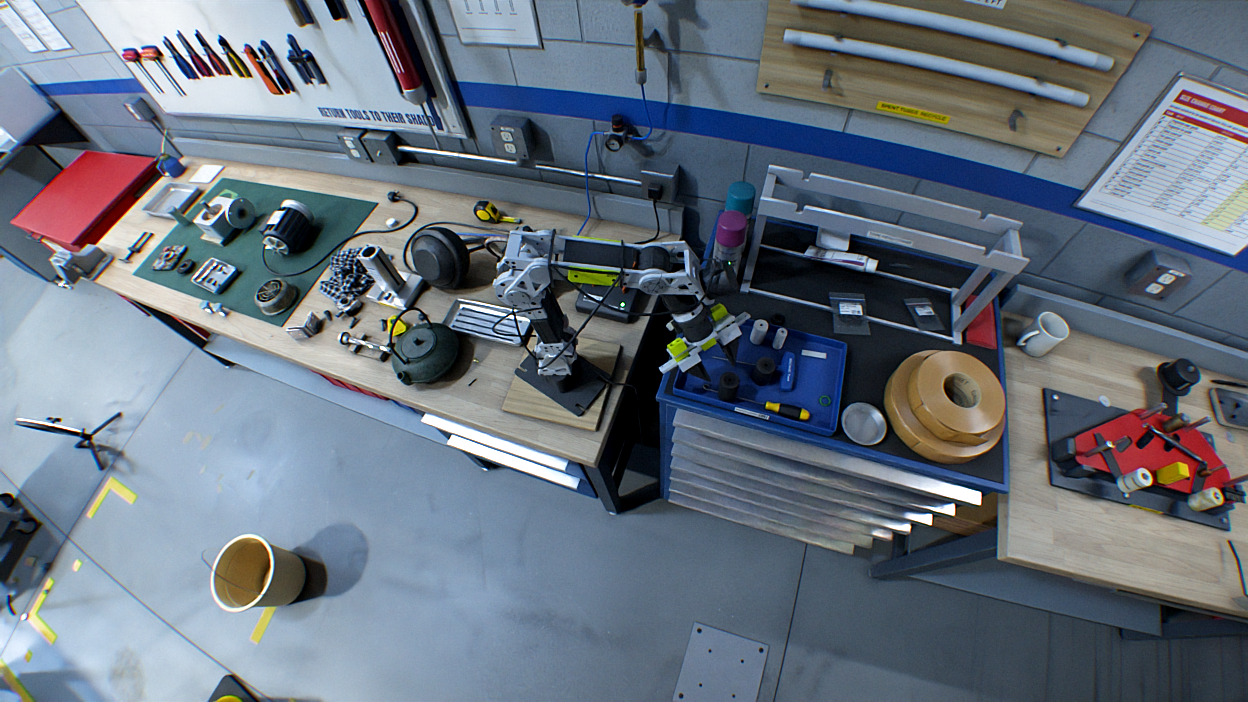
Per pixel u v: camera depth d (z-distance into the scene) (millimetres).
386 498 1947
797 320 1089
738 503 1479
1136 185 819
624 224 1428
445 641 1656
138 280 1483
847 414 960
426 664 1616
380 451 2058
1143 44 626
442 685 1578
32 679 1532
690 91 1039
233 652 1634
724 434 990
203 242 1545
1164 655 1404
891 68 836
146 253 1556
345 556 1827
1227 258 842
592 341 1207
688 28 916
